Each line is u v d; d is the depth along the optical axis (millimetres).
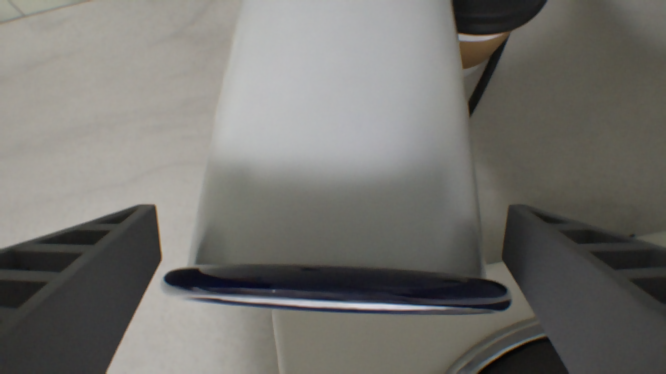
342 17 105
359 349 228
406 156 96
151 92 334
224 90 116
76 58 344
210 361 288
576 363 77
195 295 91
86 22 351
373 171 93
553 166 312
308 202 91
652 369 57
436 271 91
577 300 78
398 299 82
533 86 327
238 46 117
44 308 59
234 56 117
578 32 337
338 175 92
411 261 89
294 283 81
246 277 83
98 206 315
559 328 84
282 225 90
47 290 63
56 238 85
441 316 231
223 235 96
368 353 228
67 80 339
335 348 229
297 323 232
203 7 350
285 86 101
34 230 312
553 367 212
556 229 92
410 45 106
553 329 86
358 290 80
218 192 102
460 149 107
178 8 351
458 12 229
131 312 91
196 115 329
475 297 88
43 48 347
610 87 326
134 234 93
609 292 68
